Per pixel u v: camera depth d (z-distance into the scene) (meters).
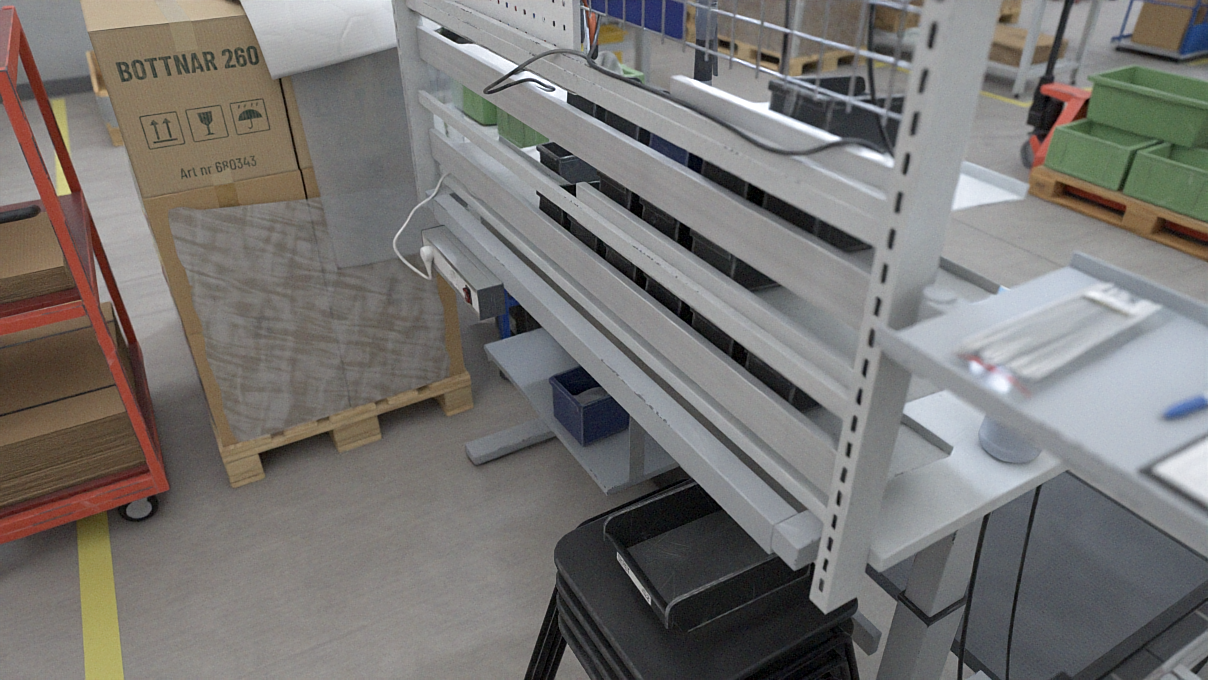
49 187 1.850
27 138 1.787
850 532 1.005
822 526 1.124
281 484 2.545
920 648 1.463
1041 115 4.601
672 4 1.129
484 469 2.596
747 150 0.991
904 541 1.063
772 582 1.369
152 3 2.095
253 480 2.552
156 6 2.060
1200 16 6.607
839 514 0.989
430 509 2.449
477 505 2.462
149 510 2.403
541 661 1.697
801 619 1.343
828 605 1.068
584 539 1.494
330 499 2.488
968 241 3.939
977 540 1.376
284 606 2.153
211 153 2.071
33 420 2.199
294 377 2.482
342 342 2.503
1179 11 6.573
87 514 2.256
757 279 1.210
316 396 2.551
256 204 2.184
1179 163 3.775
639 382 1.411
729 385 1.200
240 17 1.964
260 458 2.648
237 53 1.996
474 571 2.247
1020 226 4.077
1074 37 7.424
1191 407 0.633
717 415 1.292
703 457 1.247
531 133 2.618
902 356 0.705
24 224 2.209
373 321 2.523
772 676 1.273
